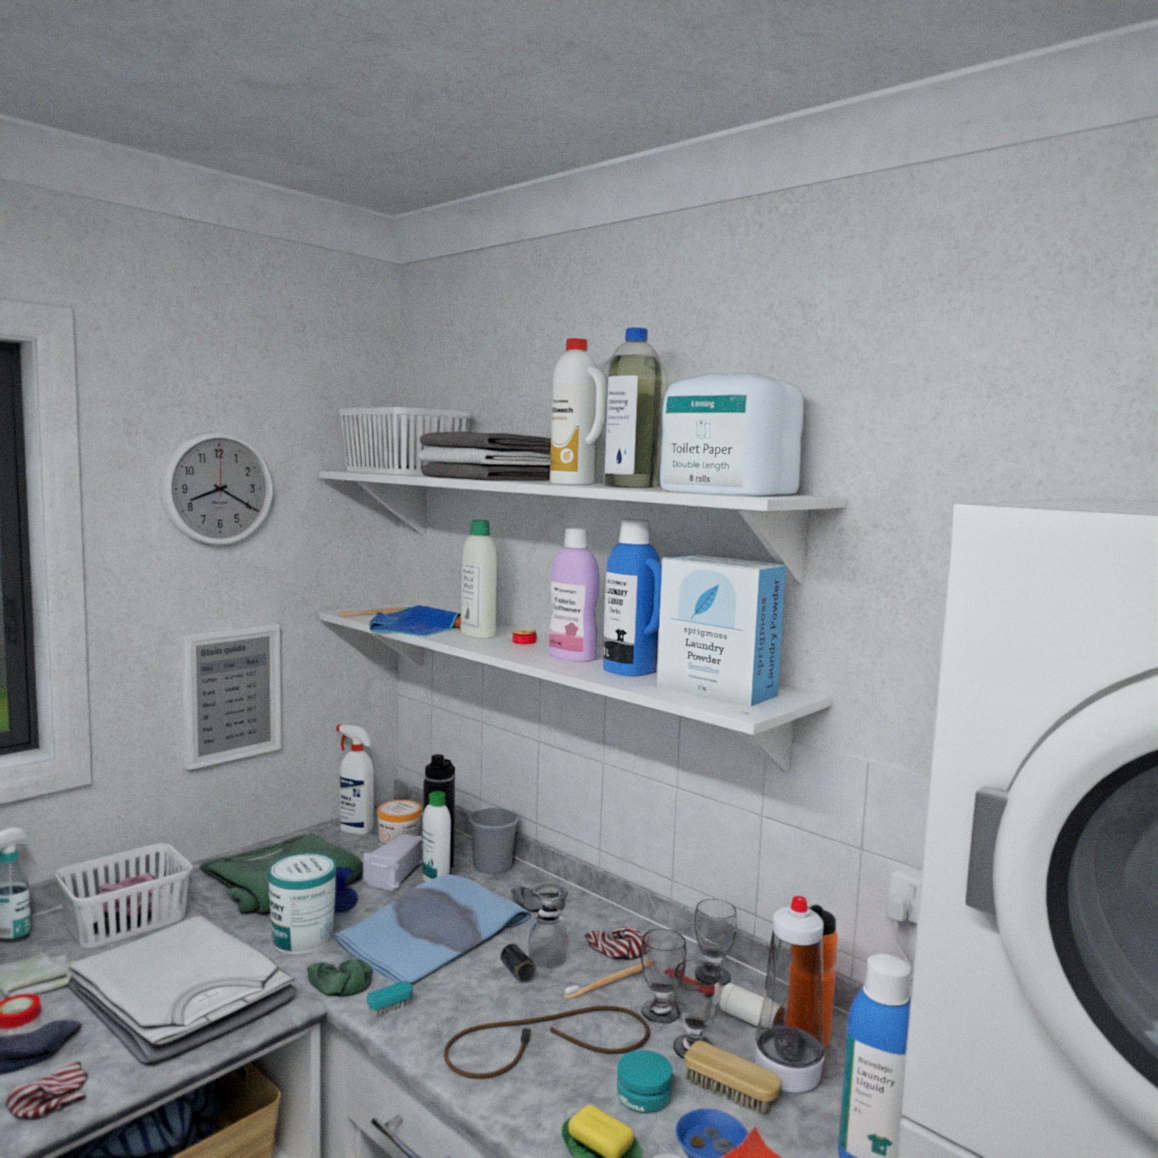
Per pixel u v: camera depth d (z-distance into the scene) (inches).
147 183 72.93
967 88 52.08
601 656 73.43
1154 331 48.78
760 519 59.04
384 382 92.64
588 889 80.13
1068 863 33.01
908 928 60.68
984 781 35.81
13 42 51.65
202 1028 58.52
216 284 78.97
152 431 76.45
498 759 87.85
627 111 58.96
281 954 68.71
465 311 86.40
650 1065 54.72
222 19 48.02
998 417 54.49
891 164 57.36
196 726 81.54
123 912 69.50
